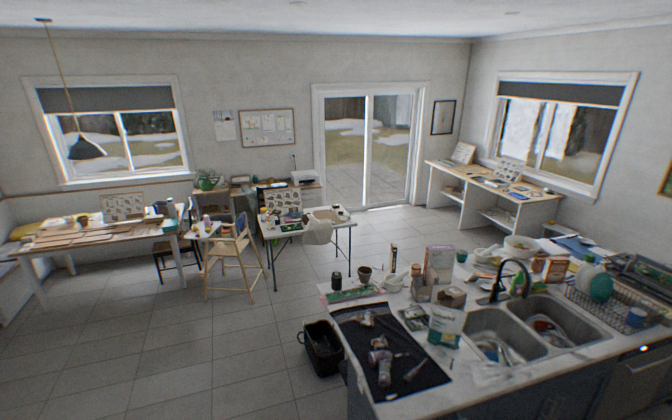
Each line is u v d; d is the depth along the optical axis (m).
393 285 2.266
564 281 2.407
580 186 4.099
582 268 2.202
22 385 2.736
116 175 4.584
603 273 2.136
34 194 4.263
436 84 5.408
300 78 4.731
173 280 4.080
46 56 3.797
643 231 3.426
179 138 4.684
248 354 3.013
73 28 3.606
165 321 3.417
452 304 2.116
